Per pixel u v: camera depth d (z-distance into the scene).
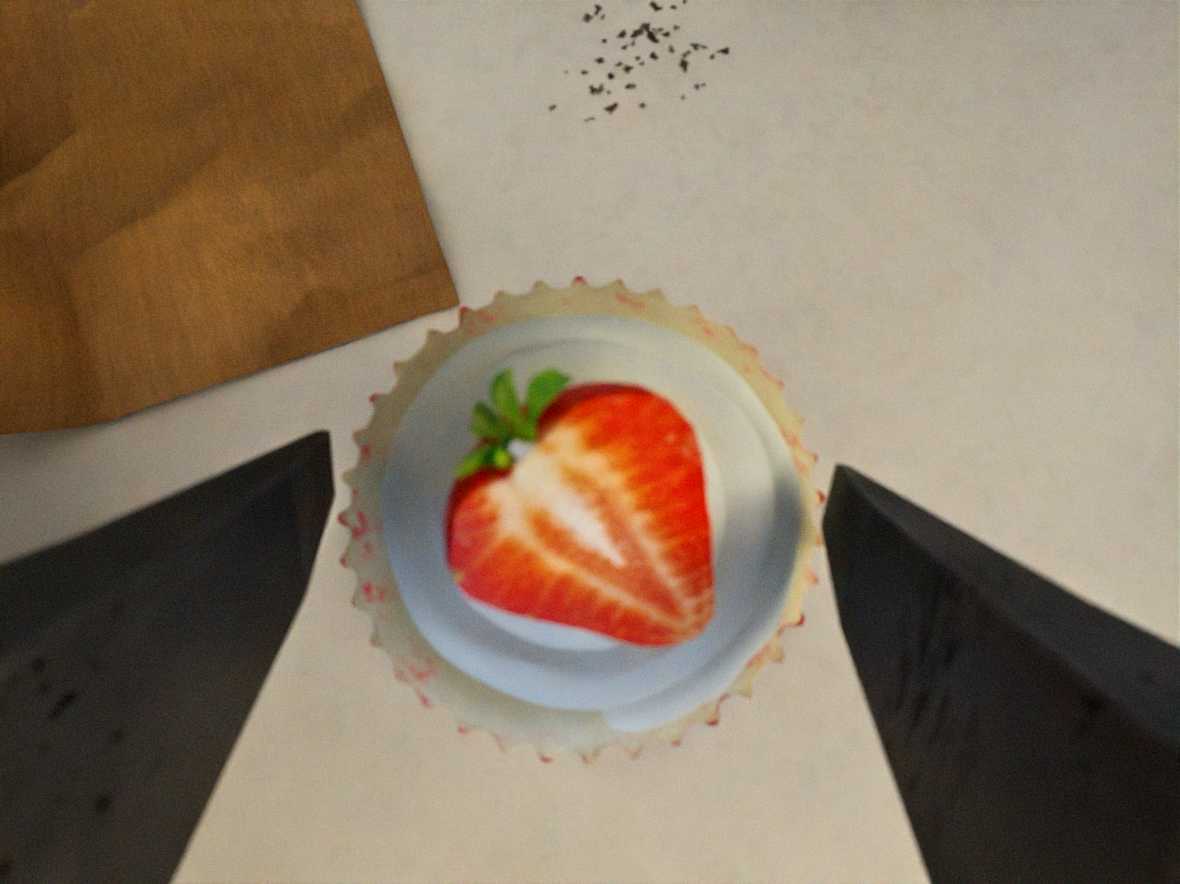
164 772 0.078
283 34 0.268
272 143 0.252
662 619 0.093
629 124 0.254
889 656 0.093
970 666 0.079
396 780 0.202
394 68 0.264
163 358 0.230
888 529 0.093
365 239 0.245
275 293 0.239
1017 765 0.073
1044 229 0.236
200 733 0.083
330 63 0.264
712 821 0.195
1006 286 0.232
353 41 0.266
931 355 0.227
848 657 0.205
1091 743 0.064
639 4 0.267
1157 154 0.242
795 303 0.234
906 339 0.229
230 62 0.264
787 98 0.254
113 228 0.238
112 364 0.231
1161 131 0.244
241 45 0.266
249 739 0.206
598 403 0.077
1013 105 0.249
